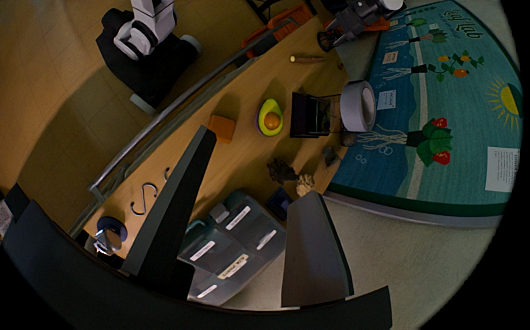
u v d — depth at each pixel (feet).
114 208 0.790
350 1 6.508
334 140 1.853
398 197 1.120
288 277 0.170
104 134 3.041
